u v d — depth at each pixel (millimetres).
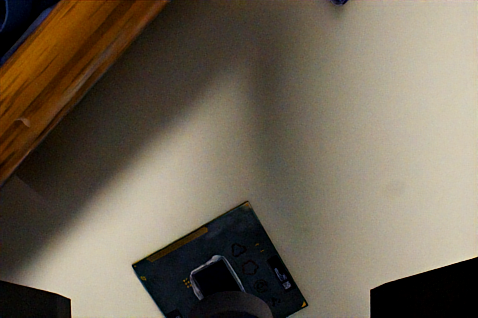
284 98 188
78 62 153
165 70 183
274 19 181
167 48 181
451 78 190
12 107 154
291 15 181
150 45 180
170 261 197
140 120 186
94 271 197
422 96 191
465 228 204
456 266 123
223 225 195
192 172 191
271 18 181
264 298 203
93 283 198
